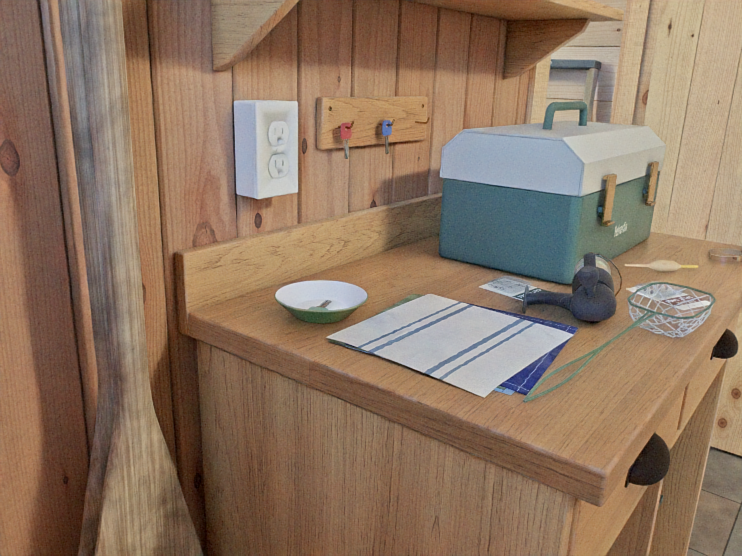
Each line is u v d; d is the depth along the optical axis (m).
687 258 1.059
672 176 2.062
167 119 0.701
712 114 1.957
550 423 0.533
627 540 0.935
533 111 1.390
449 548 0.598
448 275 0.923
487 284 0.884
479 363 0.631
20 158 0.588
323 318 0.713
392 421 0.608
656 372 0.635
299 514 0.726
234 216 0.805
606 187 0.902
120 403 0.622
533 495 0.529
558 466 0.491
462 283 0.889
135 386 0.619
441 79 1.110
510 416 0.542
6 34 0.558
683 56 1.969
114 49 0.536
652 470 0.655
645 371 0.636
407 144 1.069
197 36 0.709
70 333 0.663
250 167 0.771
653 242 1.159
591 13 1.071
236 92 0.769
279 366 0.669
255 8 0.671
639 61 2.075
